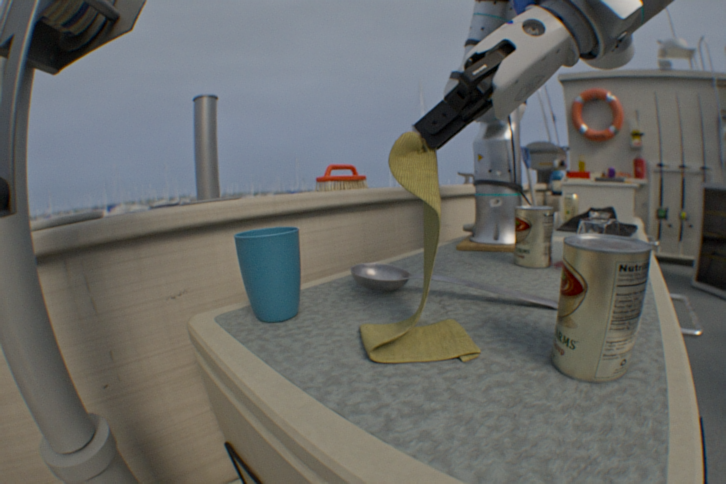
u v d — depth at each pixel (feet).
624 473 0.377
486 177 2.395
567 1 0.641
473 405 0.696
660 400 0.532
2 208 0.319
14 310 0.518
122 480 0.751
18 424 0.738
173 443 1.537
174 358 1.593
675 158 7.326
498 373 0.820
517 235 1.900
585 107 9.203
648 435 0.444
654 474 0.341
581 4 0.597
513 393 0.719
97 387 1.202
